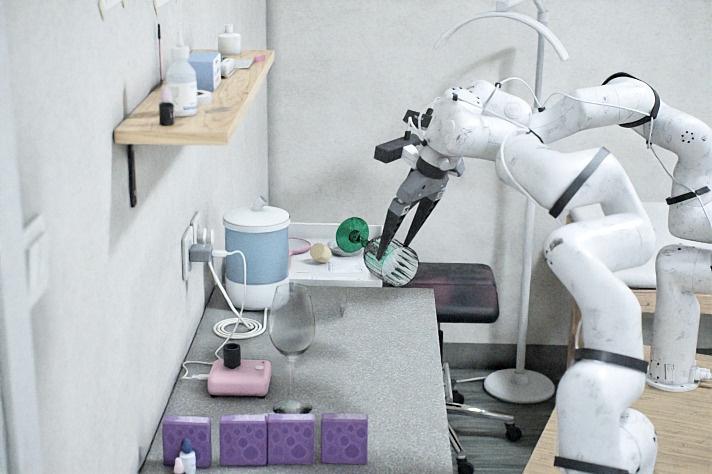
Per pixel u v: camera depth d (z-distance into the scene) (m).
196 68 1.853
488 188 3.846
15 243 1.155
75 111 1.415
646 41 3.677
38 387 1.285
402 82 3.741
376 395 2.105
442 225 3.892
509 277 3.944
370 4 3.665
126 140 1.610
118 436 1.688
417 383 2.155
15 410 1.167
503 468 3.403
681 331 2.482
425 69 3.725
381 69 3.729
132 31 1.727
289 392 2.112
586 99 2.332
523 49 3.696
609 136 3.778
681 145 2.353
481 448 3.515
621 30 3.669
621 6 3.645
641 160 3.801
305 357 2.259
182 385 2.135
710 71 3.702
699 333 3.989
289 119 3.790
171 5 2.039
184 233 2.221
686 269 2.434
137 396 1.816
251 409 2.046
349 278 2.808
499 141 1.958
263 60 2.154
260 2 3.503
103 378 1.588
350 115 3.780
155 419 1.968
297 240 3.050
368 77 3.739
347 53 3.716
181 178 2.175
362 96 3.759
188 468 1.818
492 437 3.582
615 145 3.787
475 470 3.390
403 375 2.187
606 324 1.654
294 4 3.671
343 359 2.252
